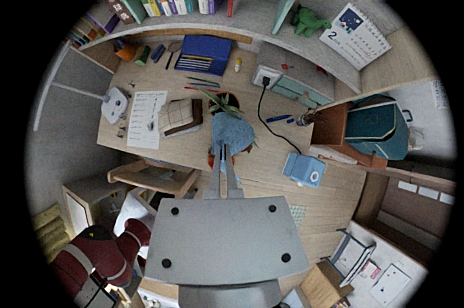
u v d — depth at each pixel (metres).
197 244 0.068
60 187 0.303
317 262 1.706
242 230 0.079
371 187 1.643
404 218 1.116
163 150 0.470
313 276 1.563
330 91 0.374
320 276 1.427
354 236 1.456
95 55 0.195
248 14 0.184
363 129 0.417
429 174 0.444
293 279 1.699
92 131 0.577
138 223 0.525
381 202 1.815
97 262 0.155
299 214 1.439
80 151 0.486
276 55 0.333
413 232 0.765
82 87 0.349
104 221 0.687
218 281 0.052
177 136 0.470
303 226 1.487
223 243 0.071
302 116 0.476
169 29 0.309
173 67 0.420
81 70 0.275
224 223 0.082
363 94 0.249
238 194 0.113
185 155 0.485
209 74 0.448
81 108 0.407
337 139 0.451
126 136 0.434
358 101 0.456
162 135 0.453
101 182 0.625
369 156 0.614
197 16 0.171
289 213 0.091
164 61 0.407
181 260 0.058
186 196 1.018
